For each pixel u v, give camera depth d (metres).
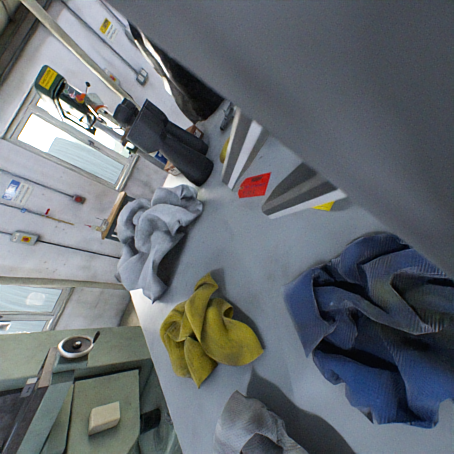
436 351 0.118
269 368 0.196
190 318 0.247
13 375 0.913
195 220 0.464
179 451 1.013
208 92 0.629
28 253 1.877
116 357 1.270
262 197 0.307
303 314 0.144
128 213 0.638
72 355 0.752
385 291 0.122
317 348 0.153
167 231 0.502
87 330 1.409
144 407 1.317
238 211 0.343
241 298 0.260
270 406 0.182
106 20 1.924
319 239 0.208
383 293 0.124
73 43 1.523
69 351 0.771
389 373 0.122
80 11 1.792
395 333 0.132
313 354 0.152
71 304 2.204
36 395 0.665
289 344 0.190
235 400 0.172
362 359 0.143
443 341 0.118
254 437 0.153
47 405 0.693
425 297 0.119
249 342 0.215
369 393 0.119
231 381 0.223
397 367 0.127
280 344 0.197
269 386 0.189
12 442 0.645
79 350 0.797
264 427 0.147
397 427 0.121
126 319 2.487
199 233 0.423
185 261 0.422
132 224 0.685
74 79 1.854
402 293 0.132
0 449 0.727
